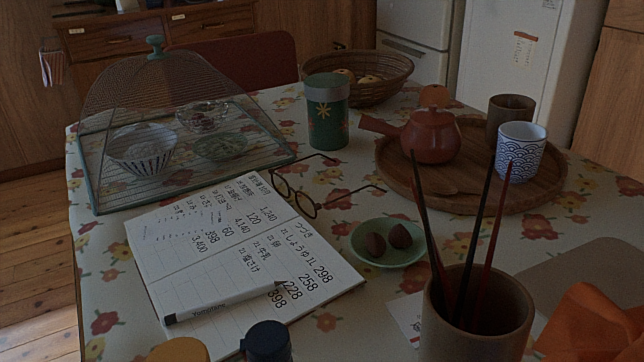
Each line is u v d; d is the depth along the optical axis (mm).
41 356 1342
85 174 786
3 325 1451
